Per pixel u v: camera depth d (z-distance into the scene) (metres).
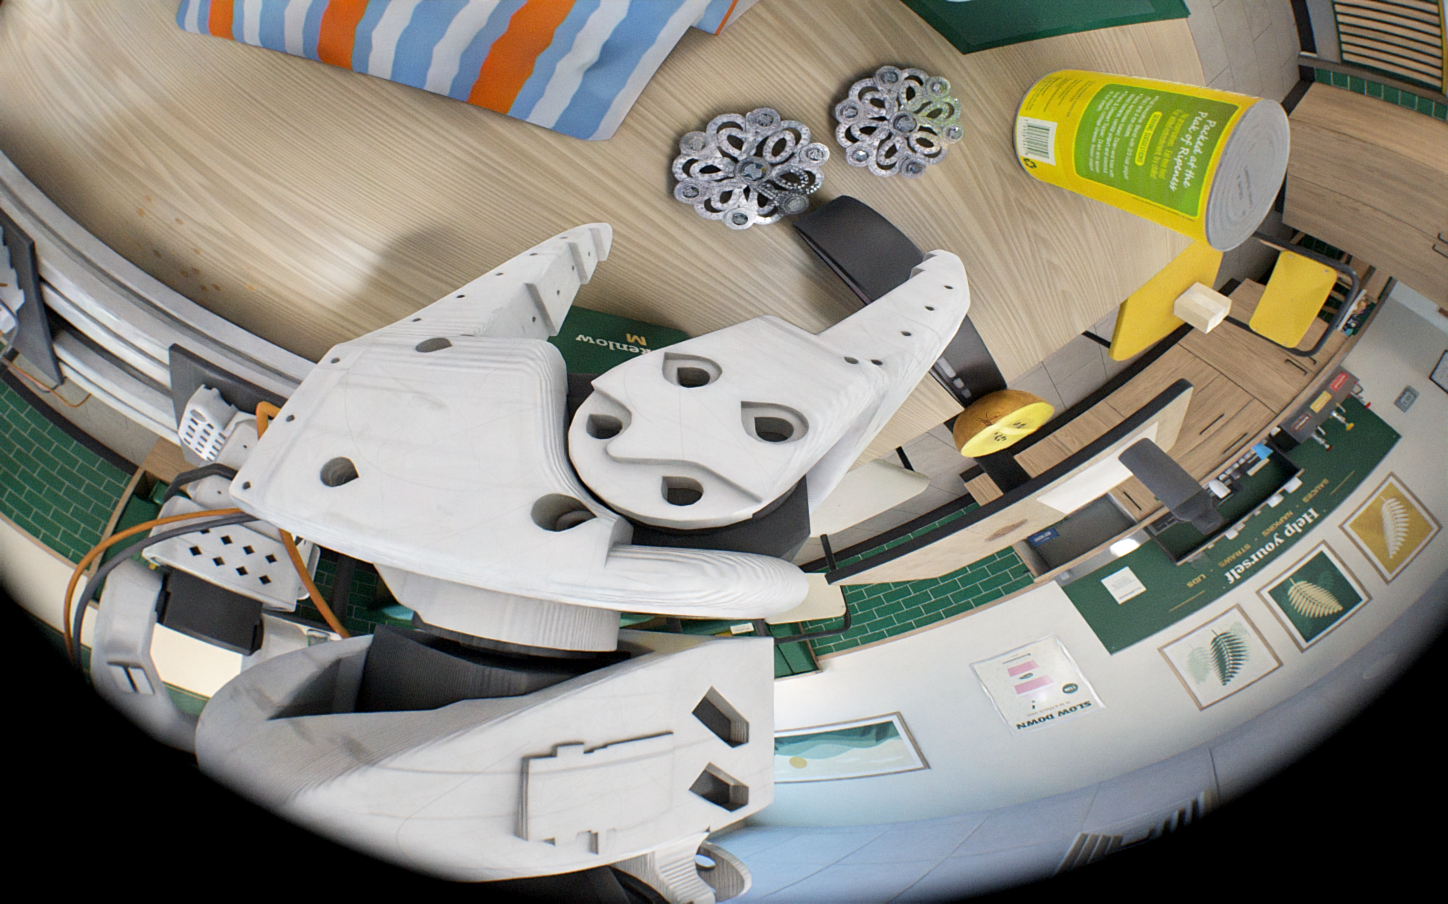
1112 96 0.133
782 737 1.569
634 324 0.198
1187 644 0.924
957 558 0.817
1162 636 1.067
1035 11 0.111
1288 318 0.683
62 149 0.060
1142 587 1.385
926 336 0.066
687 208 0.176
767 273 0.204
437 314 0.068
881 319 0.070
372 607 1.410
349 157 0.130
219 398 0.121
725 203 0.173
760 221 0.182
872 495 1.074
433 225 0.155
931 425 0.327
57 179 0.065
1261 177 0.105
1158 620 1.159
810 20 0.139
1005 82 0.168
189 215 0.115
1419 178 0.531
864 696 1.676
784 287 0.211
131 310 0.100
